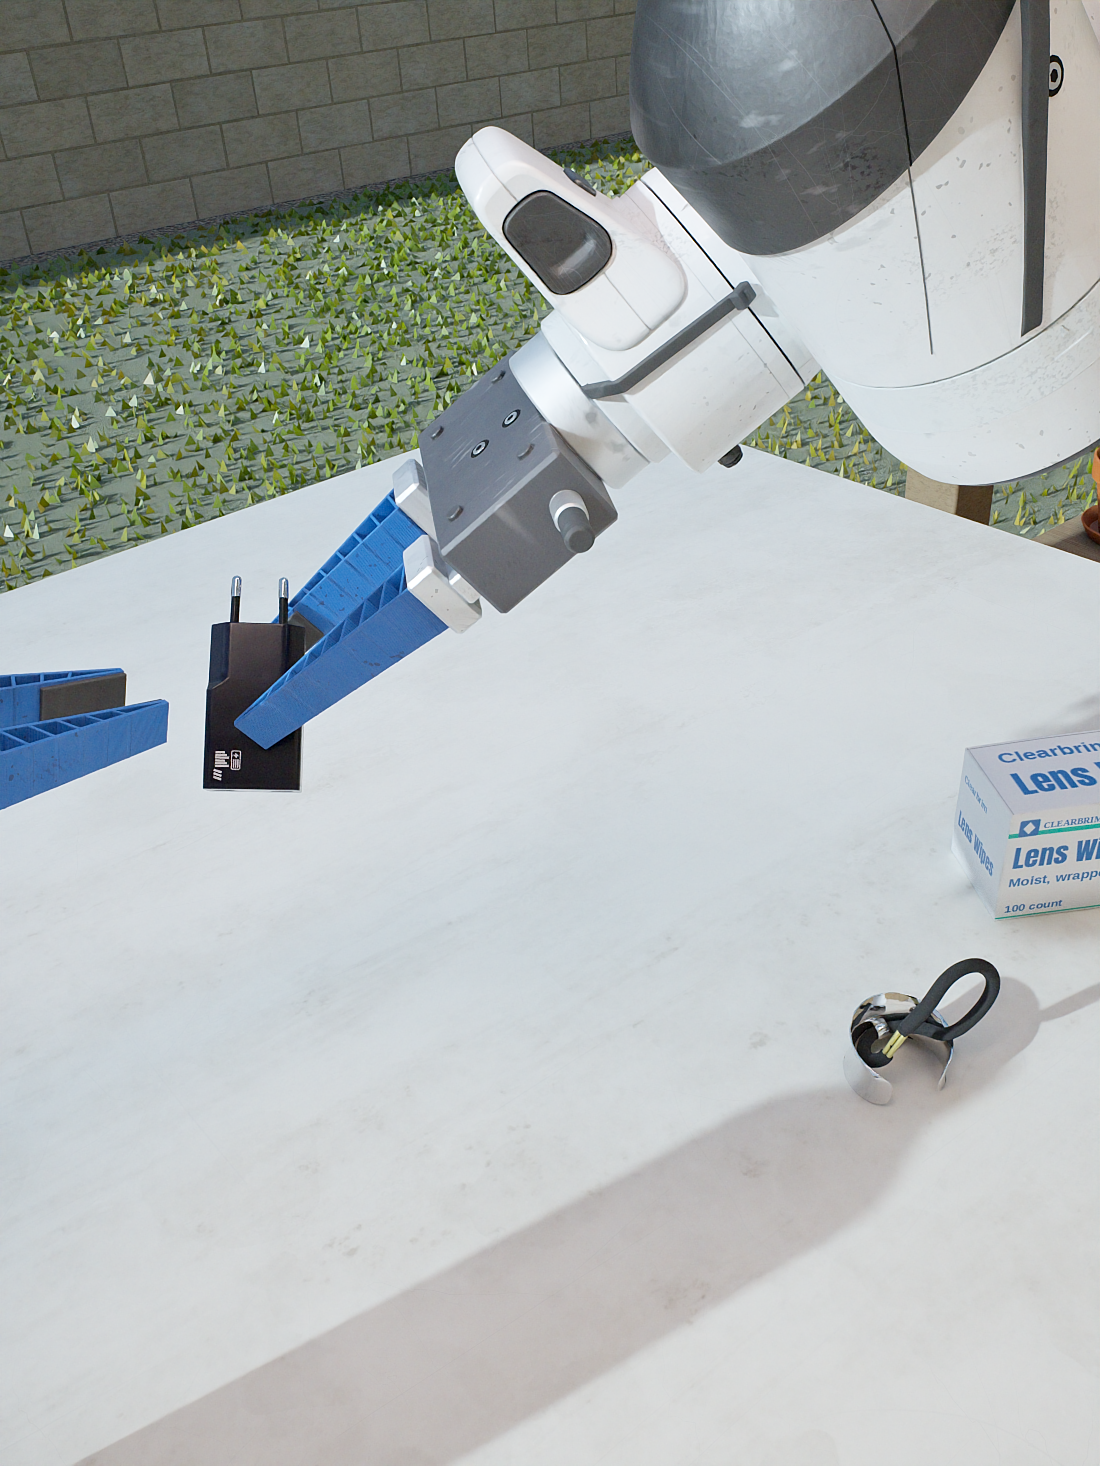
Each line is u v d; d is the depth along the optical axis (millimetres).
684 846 734
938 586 970
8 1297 521
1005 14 266
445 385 3972
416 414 3747
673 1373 478
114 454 3659
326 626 511
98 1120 595
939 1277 503
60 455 3653
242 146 6263
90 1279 526
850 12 260
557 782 793
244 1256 530
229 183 6297
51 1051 633
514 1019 631
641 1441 458
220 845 762
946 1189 536
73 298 5158
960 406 339
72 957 688
